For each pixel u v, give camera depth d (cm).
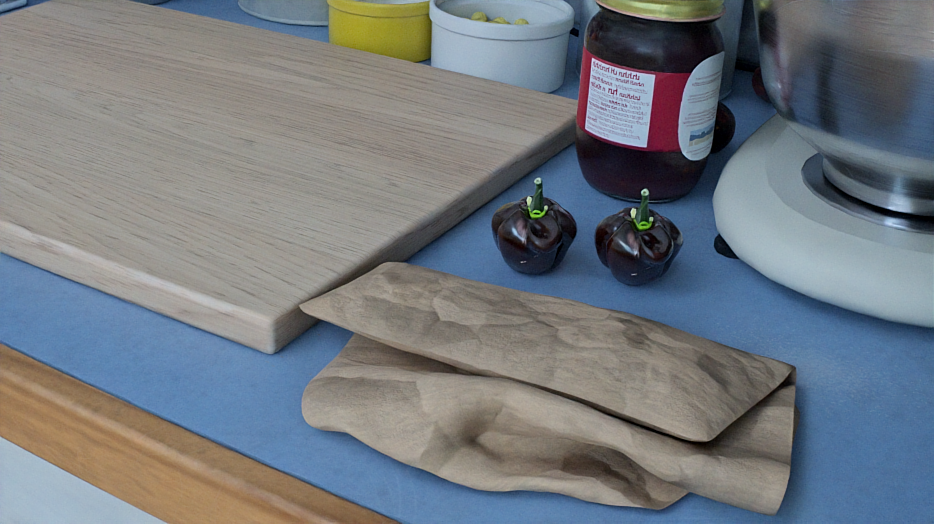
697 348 55.1
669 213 73.8
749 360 55.9
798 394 57.0
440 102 82.3
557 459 51.1
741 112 90.4
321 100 81.3
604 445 48.7
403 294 57.7
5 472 61.5
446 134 77.3
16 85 80.9
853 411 55.9
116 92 80.6
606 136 72.6
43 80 82.0
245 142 74.2
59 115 76.5
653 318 62.5
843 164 64.6
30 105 77.8
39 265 62.4
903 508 49.6
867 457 52.7
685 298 64.6
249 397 53.9
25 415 54.2
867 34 57.6
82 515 59.3
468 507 48.3
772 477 47.4
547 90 90.5
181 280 58.7
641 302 63.9
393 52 93.8
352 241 63.6
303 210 66.4
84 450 52.8
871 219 65.1
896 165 61.0
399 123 78.5
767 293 65.7
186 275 59.2
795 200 67.1
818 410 55.9
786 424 52.3
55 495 59.9
